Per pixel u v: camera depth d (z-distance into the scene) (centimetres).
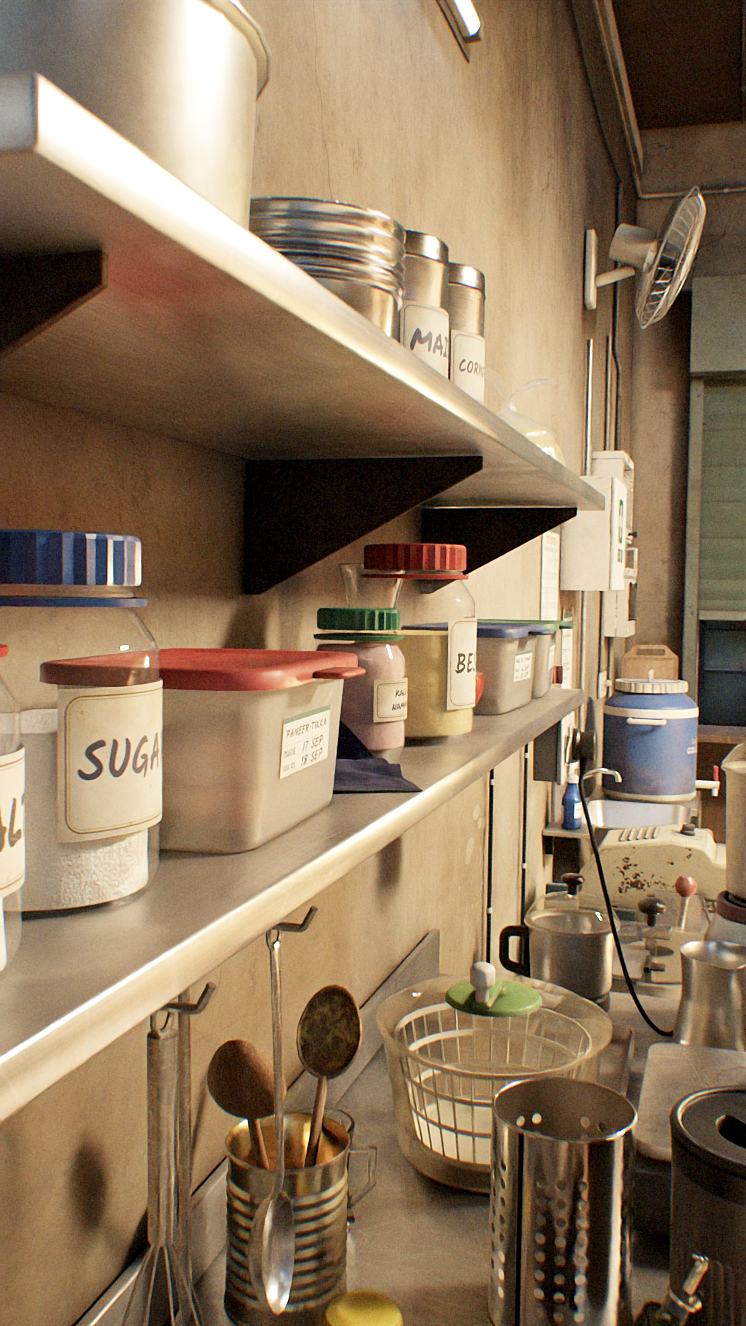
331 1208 96.4
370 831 73.6
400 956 170.5
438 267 103.2
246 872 60.7
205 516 103.6
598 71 359.7
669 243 332.2
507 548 170.3
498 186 220.8
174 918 52.1
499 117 219.8
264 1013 120.5
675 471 497.9
